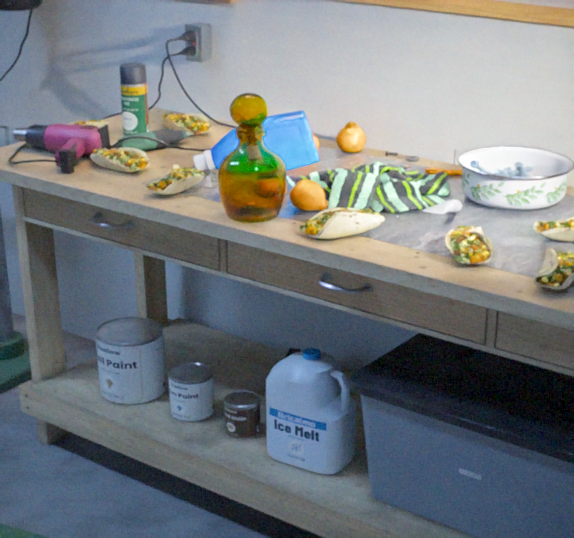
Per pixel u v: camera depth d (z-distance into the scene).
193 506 2.904
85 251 3.674
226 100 3.111
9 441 3.201
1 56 3.594
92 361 3.199
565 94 2.526
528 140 2.619
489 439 2.289
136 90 2.904
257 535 2.787
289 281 2.384
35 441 3.201
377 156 2.794
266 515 2.866
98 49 3.332
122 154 2.679
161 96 3.248
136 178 2.632
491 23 2.573
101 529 2.810
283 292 2.405
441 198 2.480
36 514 2.870
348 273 2.284
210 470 2.740
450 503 2.427
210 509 2.891
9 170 2.694
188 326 3.414
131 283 3.595
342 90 2.876
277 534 2.791
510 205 2.396
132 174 2.661
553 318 1.959
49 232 2.973
